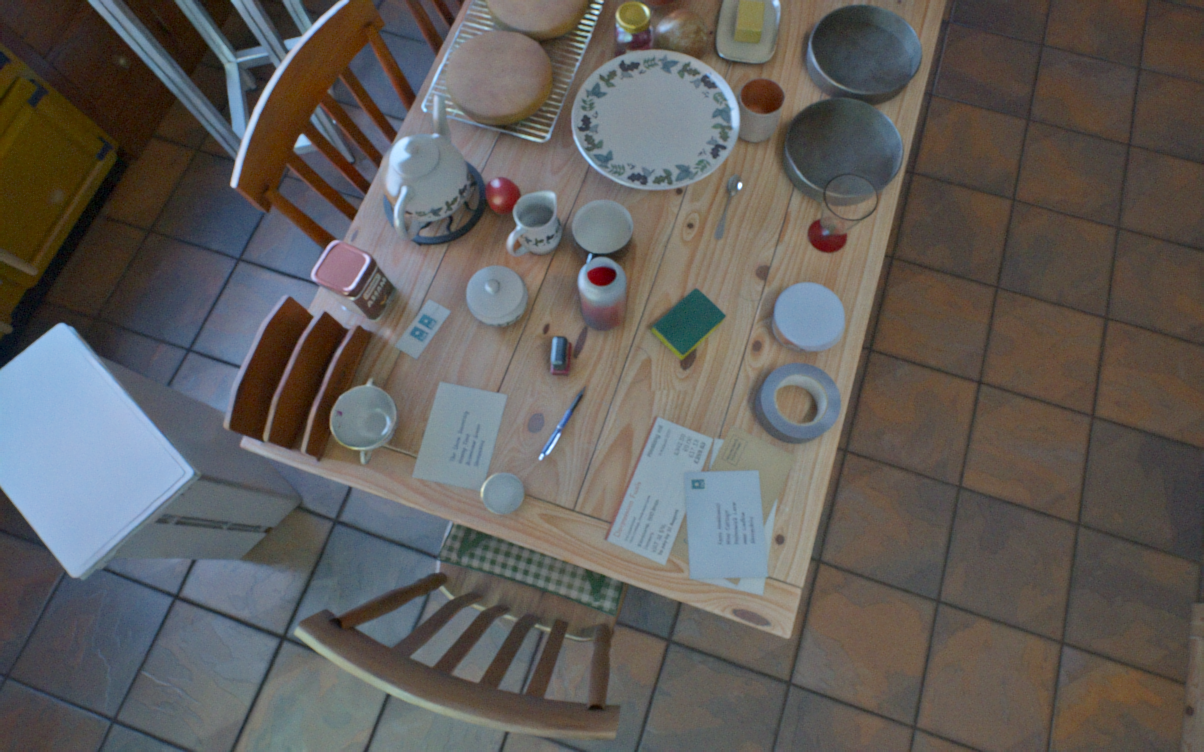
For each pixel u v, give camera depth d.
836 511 1.752
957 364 1.865
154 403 1.461
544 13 1.230
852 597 1.688
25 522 1.781
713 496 1.015
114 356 1.917
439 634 1.679
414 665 0.887
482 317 1.055
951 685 1.624
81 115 1.863
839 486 1.771
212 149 2.119
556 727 0.808
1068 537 1.722
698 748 1.594
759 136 1.180
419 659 1.663
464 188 1.088
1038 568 1.701
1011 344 1.880
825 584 1.699
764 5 1.246
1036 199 2.015
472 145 1.213
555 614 1.264
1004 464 1.781
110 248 2.020
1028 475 1.771
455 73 1.195
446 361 1.091
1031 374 1.853
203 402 1.871
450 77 1.193
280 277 1.982
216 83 2.195
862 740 1.592
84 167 1.873
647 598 1.696
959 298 1.924
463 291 1.127
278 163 1.125
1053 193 2.020
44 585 1.732
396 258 1.148
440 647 1.670
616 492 1.023
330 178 2.080
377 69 2.201
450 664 0.936
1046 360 1.865
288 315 1.016
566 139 1.213
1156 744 1.579
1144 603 1.671
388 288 1.100
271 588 1.720
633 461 1.037
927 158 2.064
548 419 1.059
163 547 1.410
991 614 1.670
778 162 1.191
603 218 1.133
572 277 1.131
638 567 0.989
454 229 1.162
